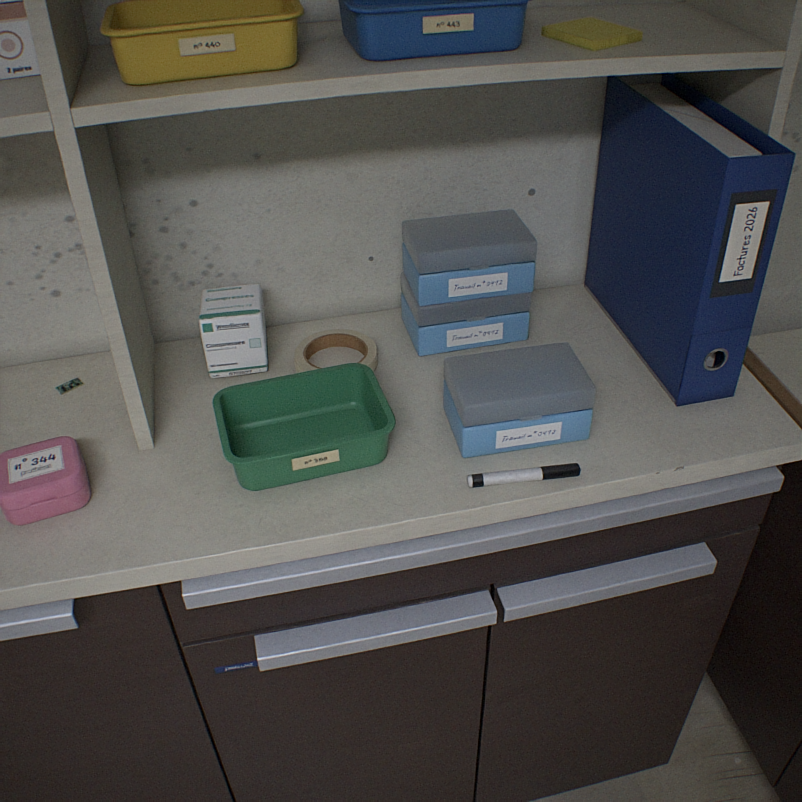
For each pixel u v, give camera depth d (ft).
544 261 3.937
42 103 2.382
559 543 3.231
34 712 3.125
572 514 3.024
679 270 3.111
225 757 3.617
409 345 3.658
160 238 3.409
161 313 3.621
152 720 3.325
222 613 3.017
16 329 3.490
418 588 3.190
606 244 3.703
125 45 2.368
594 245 3.832
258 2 2.741
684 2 3.308
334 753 3.802
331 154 3.371
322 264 3.670
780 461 3.163
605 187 3.610
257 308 3.350
